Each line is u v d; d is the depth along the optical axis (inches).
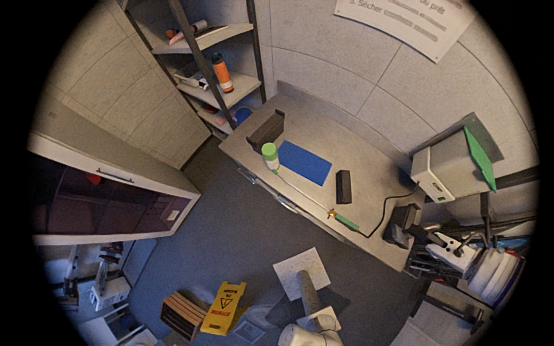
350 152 24.97
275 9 11.77
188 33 9.44
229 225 53.14
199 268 46.04
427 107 11.72
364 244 19.27
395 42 8.36
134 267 41.43
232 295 36.72
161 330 29.80
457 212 17.31
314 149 25.04
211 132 61.48
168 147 45.49
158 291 39.09
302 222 53.90
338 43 13.18
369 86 16.36
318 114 28.13
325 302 41.82
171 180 39.44
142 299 35.27
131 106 23.11
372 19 7.52
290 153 24.58
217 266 46.97
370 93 17.32
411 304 35.94
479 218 11.85
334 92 21.96
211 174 60.61
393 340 28.57
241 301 41.93
